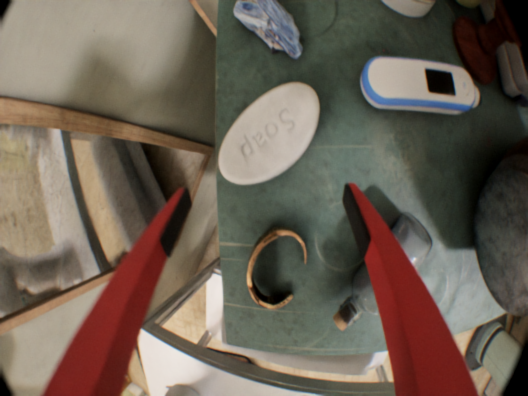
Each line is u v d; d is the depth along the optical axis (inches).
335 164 6.63
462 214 5.30
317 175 6.81
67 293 10.82
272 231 6.72
